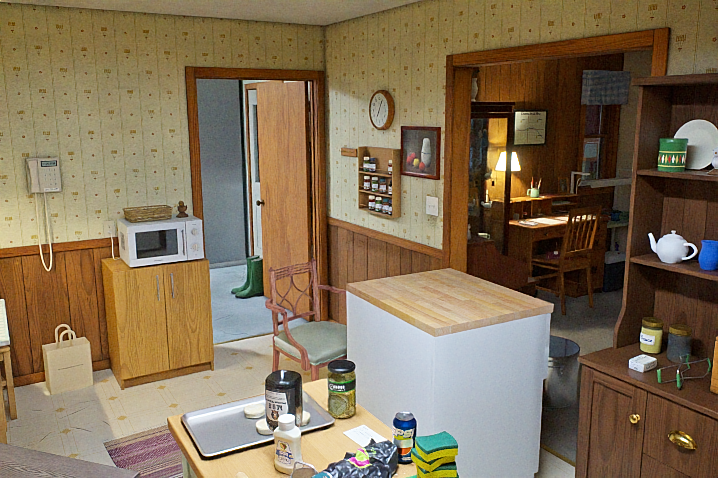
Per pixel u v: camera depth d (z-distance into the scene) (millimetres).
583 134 6530
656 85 2357
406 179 4112
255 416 1858
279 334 3762
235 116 7113
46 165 3991
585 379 2448
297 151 5206
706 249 2256
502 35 3237
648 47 2548
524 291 4654
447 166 3707
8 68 3831
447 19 3597
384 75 4210
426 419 2609
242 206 7330
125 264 4113
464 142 3705
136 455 3290
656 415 2193
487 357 2651
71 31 3974
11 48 3823
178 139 4425
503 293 2959
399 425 1600
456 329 2542
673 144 2292
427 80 3814
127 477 2343
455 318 2605
